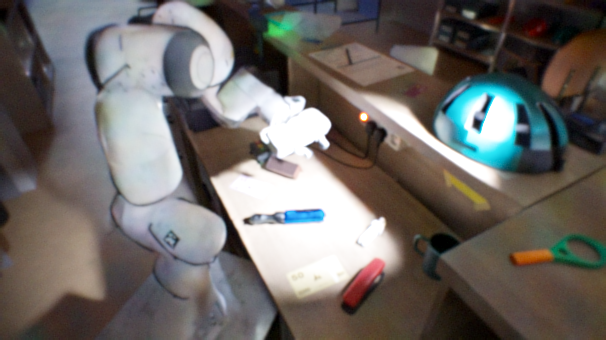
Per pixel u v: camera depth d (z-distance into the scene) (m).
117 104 0.528
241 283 1.004
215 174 1.220
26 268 1.931
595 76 2.288
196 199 2.171
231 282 1.007
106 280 1.871
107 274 1.900
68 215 2.246
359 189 1.157
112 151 0.557
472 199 0.965
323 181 1.189
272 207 1.092
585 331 0.458
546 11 3.649
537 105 0.700
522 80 0.728
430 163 1.071
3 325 1.678
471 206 0.978
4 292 1.816
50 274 1.901
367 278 0.827
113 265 1.946
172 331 0.811
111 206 0.716
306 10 6.058
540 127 0.672
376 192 1.145
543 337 0.452
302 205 1.099
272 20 1.506
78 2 6.527
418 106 0.935
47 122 3.045
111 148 0.554
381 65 1.144
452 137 0.755
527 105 0.682
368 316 0.813
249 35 2.102
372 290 0.857
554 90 2.298
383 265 0.855
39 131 3.031
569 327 0.462
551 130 0.689
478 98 0.718
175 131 2.040
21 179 2.369
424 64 3.620
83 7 6.247
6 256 1.907
